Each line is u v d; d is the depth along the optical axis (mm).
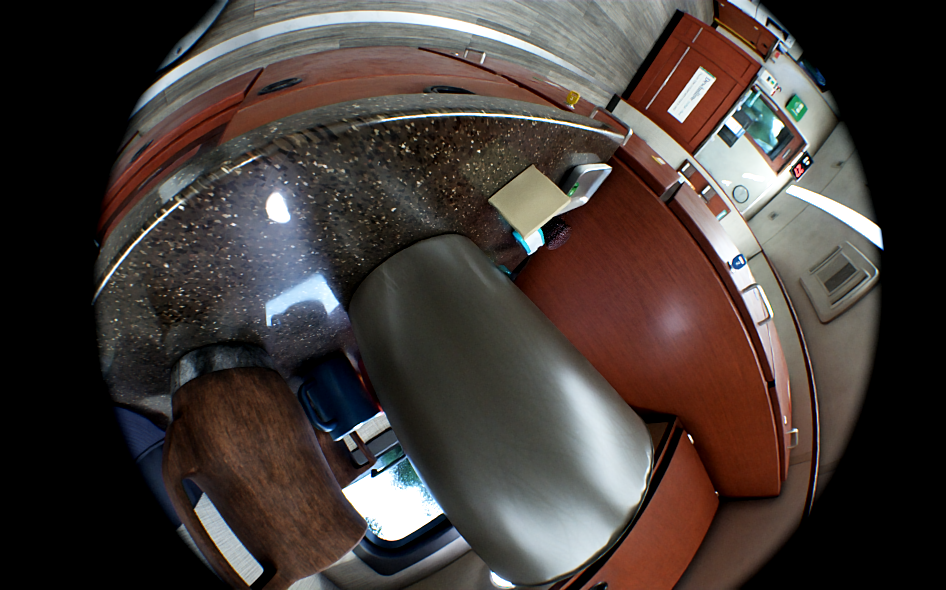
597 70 1077
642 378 436
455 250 190
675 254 288
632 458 128
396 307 155
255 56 181
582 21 630
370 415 228
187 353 59
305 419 124
